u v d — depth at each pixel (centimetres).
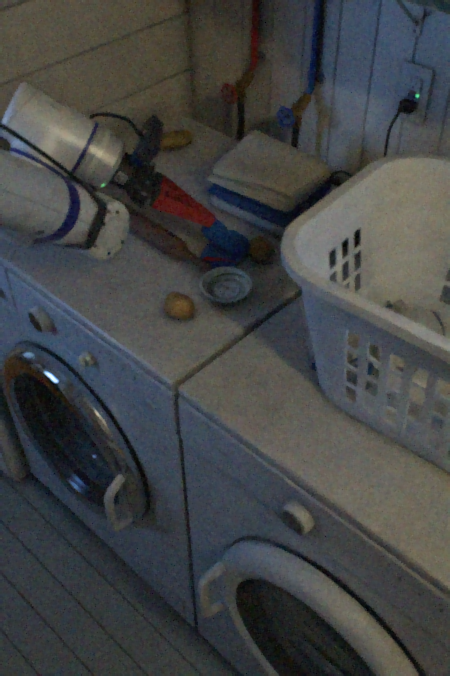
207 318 128.1
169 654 178.0
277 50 163.9
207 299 131.7
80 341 134.4
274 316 128.2
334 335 100.1
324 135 167.2
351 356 117.4
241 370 118.9
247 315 128.5
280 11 157.7
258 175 141.5
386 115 152.4
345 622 109.0
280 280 135.2
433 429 109.1
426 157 113.8
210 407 113.4
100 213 110.2
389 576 100.2
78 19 156.0
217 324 126.9
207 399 114.6
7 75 150.1
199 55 182.4
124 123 179.9
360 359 99.7
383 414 105.0
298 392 115.3
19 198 96.4
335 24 149.6
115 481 144.8
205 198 155.1
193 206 132.0
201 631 177.6
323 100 162.1
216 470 122.8
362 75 151.5
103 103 172.1
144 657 177.6
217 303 130.9
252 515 122.0
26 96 117.3
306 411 112.5
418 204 117.8
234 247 138.3
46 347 150.0
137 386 126.8
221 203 149.3
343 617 109.3
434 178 114.9
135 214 144.6
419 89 142.7
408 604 100.5
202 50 180.7
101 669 175.7
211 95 186.9
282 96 170.0
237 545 128.1
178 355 121.6
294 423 110.8
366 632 108.1
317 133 168.4
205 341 123.9
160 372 119.0
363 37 146.6
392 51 143.6
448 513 99.2
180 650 178.6
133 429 139.6
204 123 194.4
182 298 125.5
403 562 96.8
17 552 198.4
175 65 183.0
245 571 124.3
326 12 149.7
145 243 144.0
